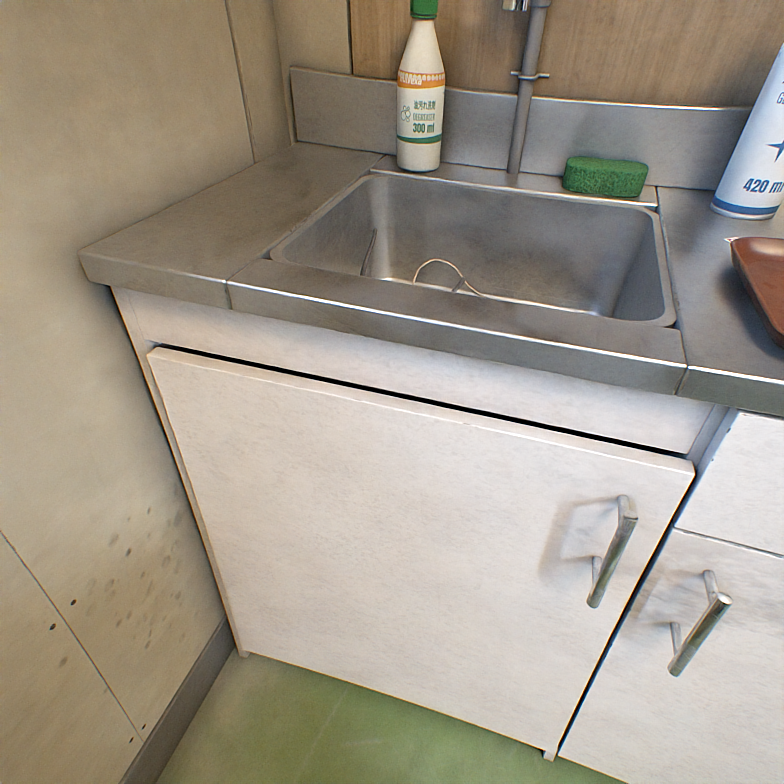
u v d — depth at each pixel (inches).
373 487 22.77
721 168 27.19
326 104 30.21
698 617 22.05
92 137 19.93
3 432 18.94
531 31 25.50
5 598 20.66
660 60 25.87
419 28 25.37
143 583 27.96
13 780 23.53
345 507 24.18
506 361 16.93
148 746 31.95
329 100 30.05
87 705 26.39
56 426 20.78
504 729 33.13
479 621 26.87
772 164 23.32
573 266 28.55
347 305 17.30
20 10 17.26
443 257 30.17
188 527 30.62
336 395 20.06
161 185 23.35
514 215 27.86
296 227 22.18
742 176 24.05
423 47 25.57
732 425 16.33
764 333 17.02
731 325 17.34
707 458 17.60
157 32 22.00
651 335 16.66
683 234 23.28
